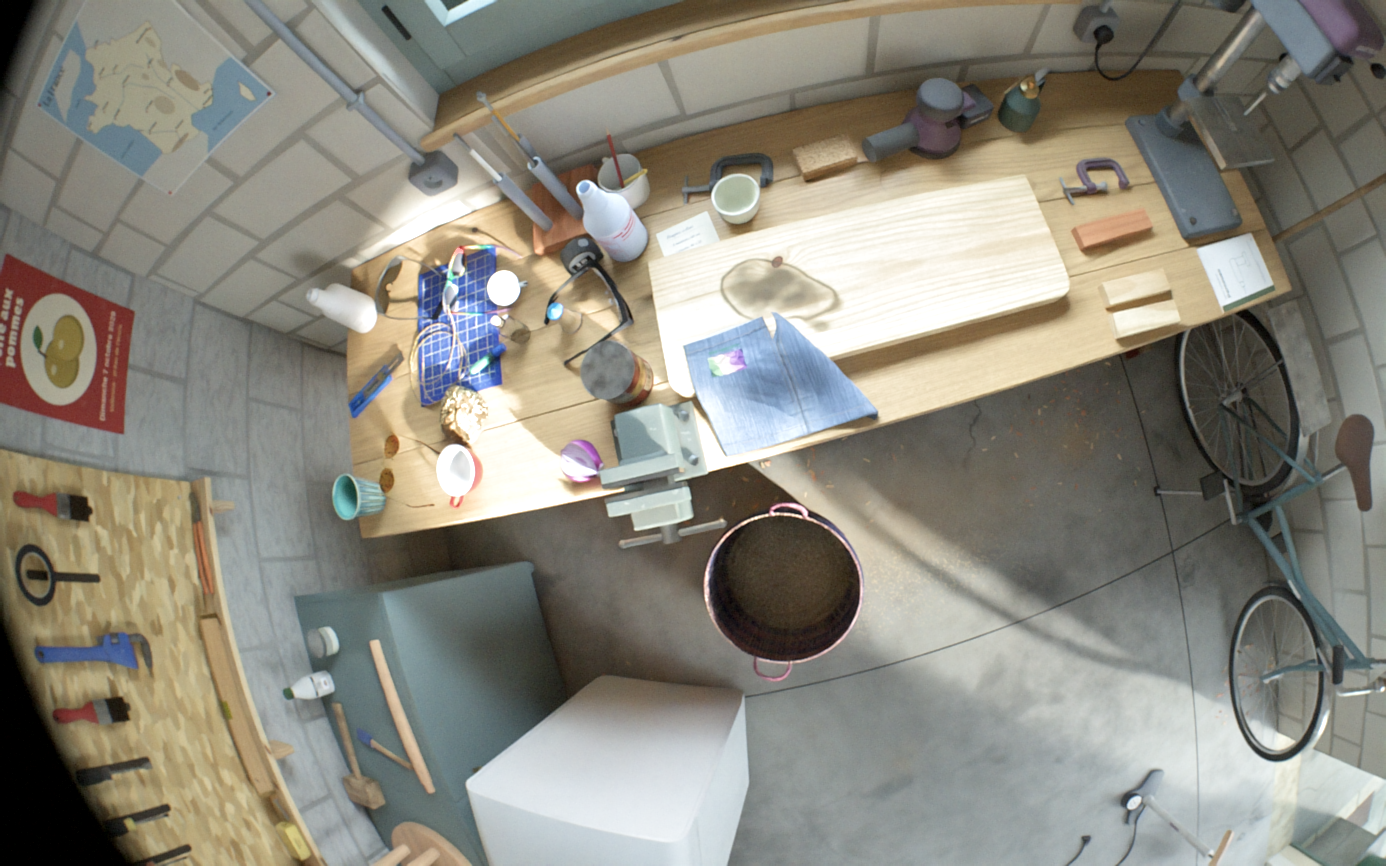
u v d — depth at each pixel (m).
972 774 1.427
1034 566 1.611
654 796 0.827
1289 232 1.097
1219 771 1.340
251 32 0.326
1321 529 1.261
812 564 1.621
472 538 1.629
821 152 0.943
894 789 1.421
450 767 0.775
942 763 1.444
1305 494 1.347
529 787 0.755
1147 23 0.882
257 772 0.393
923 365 0.878
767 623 1.575
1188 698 1.451
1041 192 0.956
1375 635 0.930
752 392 0.844
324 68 0.455
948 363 0.879
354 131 0.610
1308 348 1.014
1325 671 0.868
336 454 1.176
